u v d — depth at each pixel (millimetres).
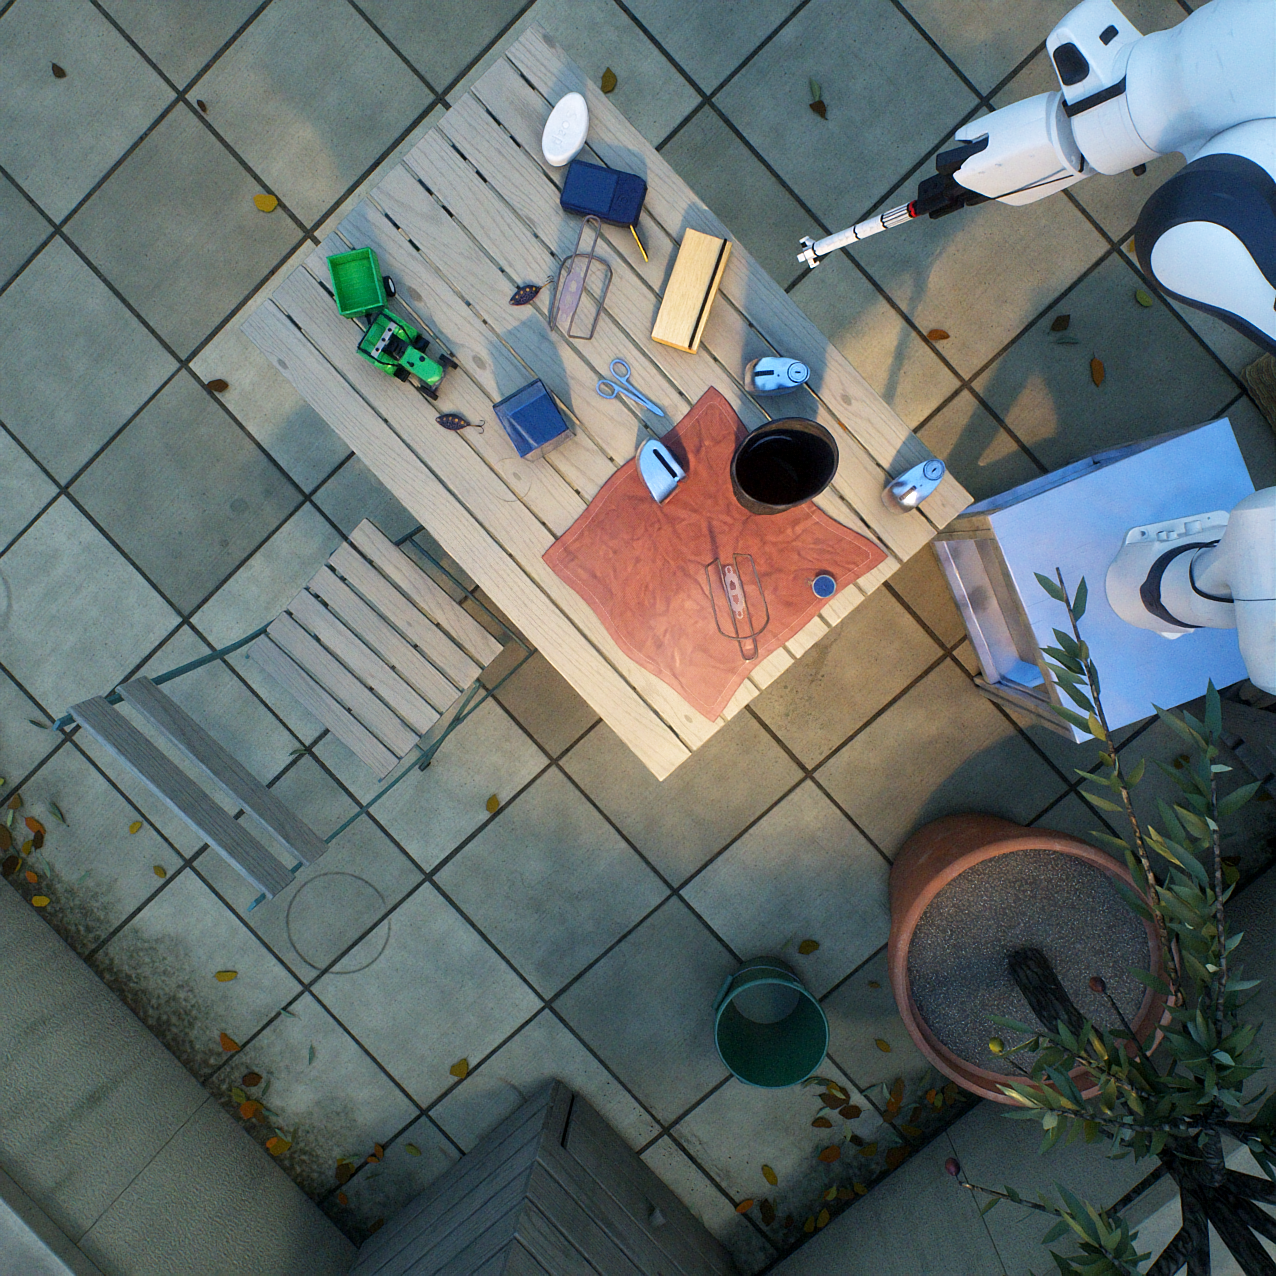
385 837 2128
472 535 1326
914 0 1896
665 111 1947
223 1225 1993
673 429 1291
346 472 2060
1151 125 700
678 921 2099
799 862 2068
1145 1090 905
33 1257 1666
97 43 2014
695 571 1306
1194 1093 874
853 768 2042
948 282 1939
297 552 2083
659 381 1289
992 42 1893
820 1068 2107
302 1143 2209
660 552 1308
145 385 2073
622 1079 2141
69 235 2056
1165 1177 1596
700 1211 2157
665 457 1252
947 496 1277
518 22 1952
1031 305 1931
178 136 2021
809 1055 1941
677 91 1941
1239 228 634
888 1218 2008
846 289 1954
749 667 1313
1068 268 1920
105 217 2047
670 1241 1986
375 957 2156
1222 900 747
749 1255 2157
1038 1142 1867
